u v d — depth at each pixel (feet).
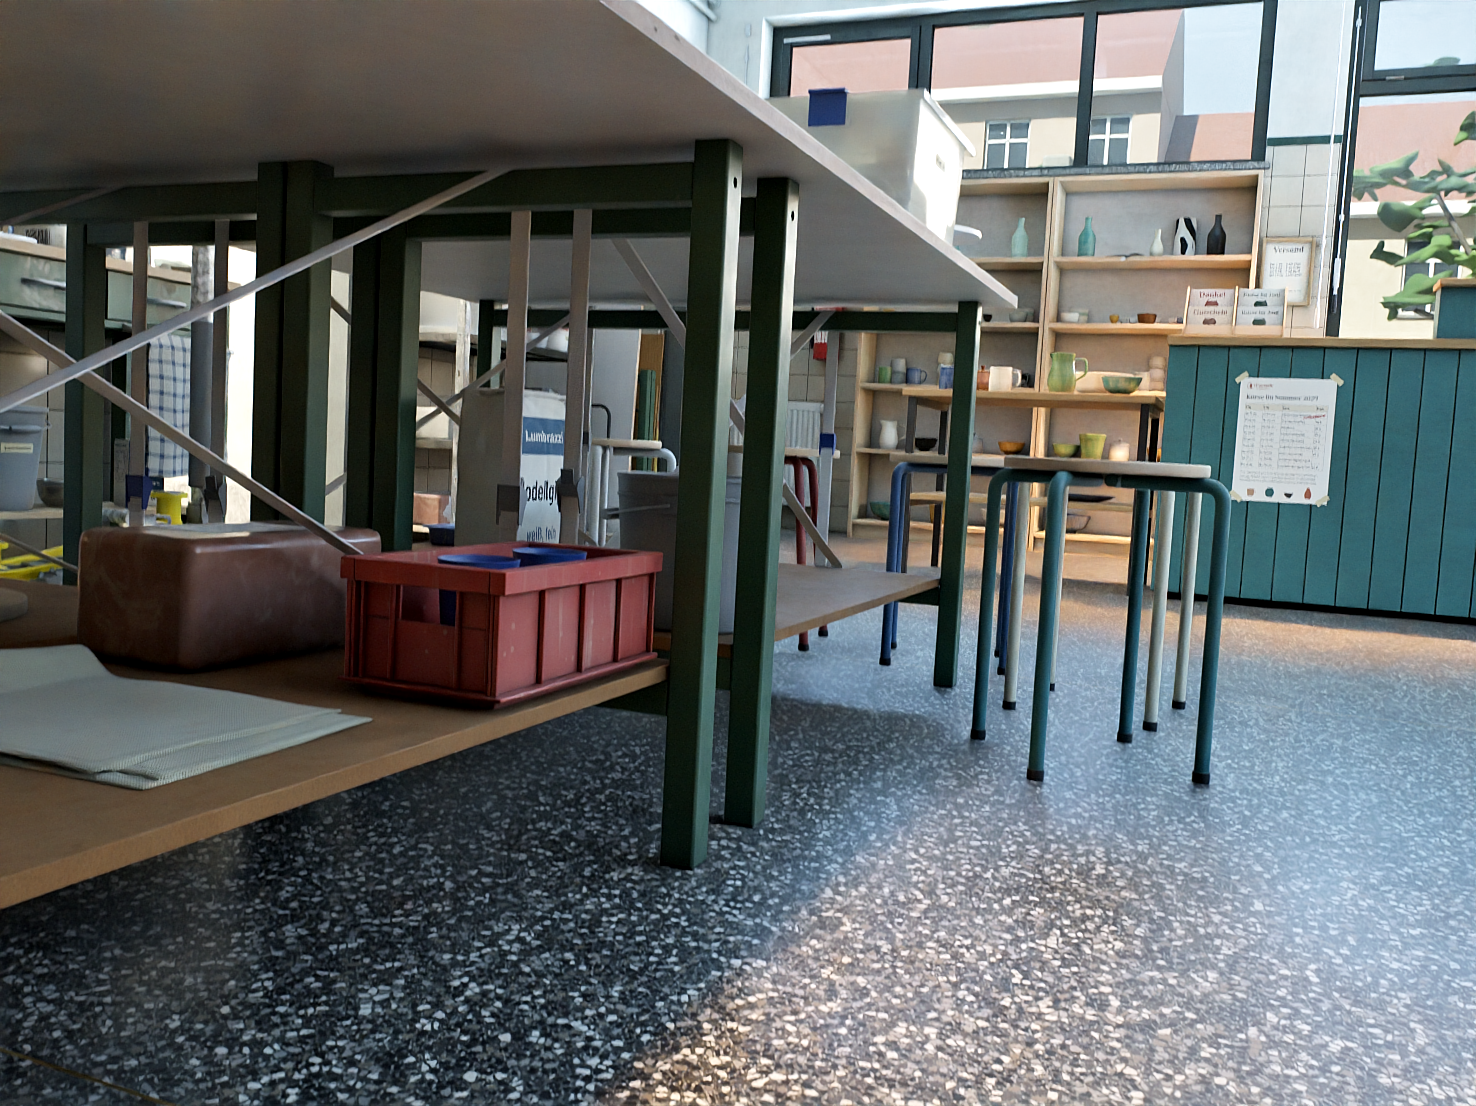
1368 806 5.710
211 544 3.778
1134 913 4.166
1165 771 6.178
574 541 5.110
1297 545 14.050
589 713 6.819
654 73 3.482
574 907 3.957
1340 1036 3.321
